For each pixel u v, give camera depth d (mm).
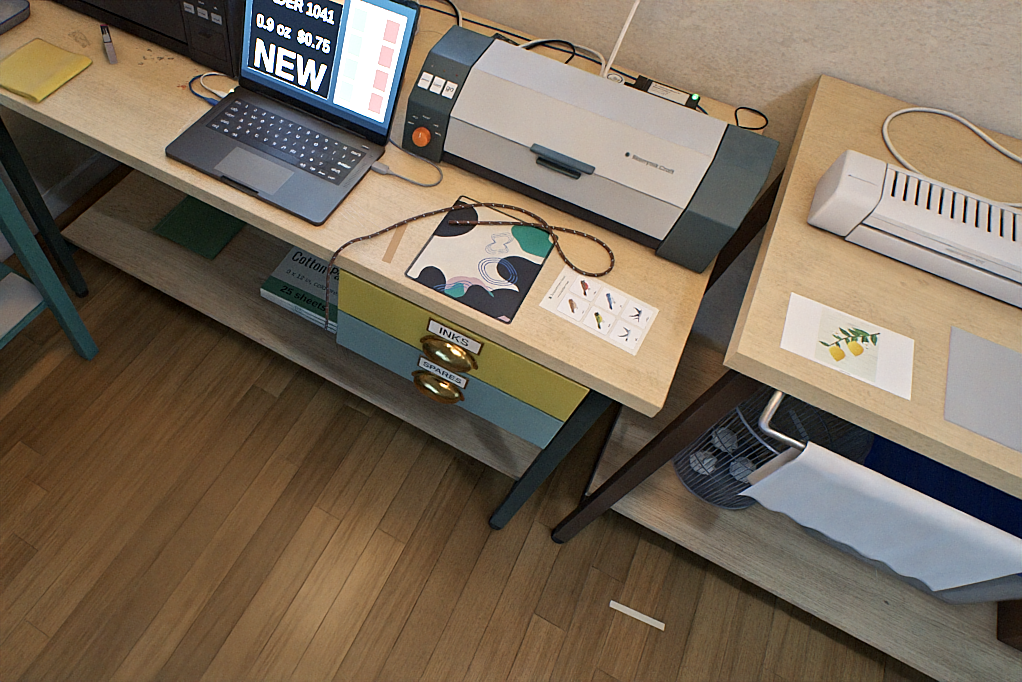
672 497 1362
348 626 1395
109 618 1381
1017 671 1208
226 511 1519
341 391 1708
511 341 874
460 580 1459
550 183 953
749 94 1146
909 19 957
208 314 1571
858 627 1237
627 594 1459
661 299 914
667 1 1104
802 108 1120
